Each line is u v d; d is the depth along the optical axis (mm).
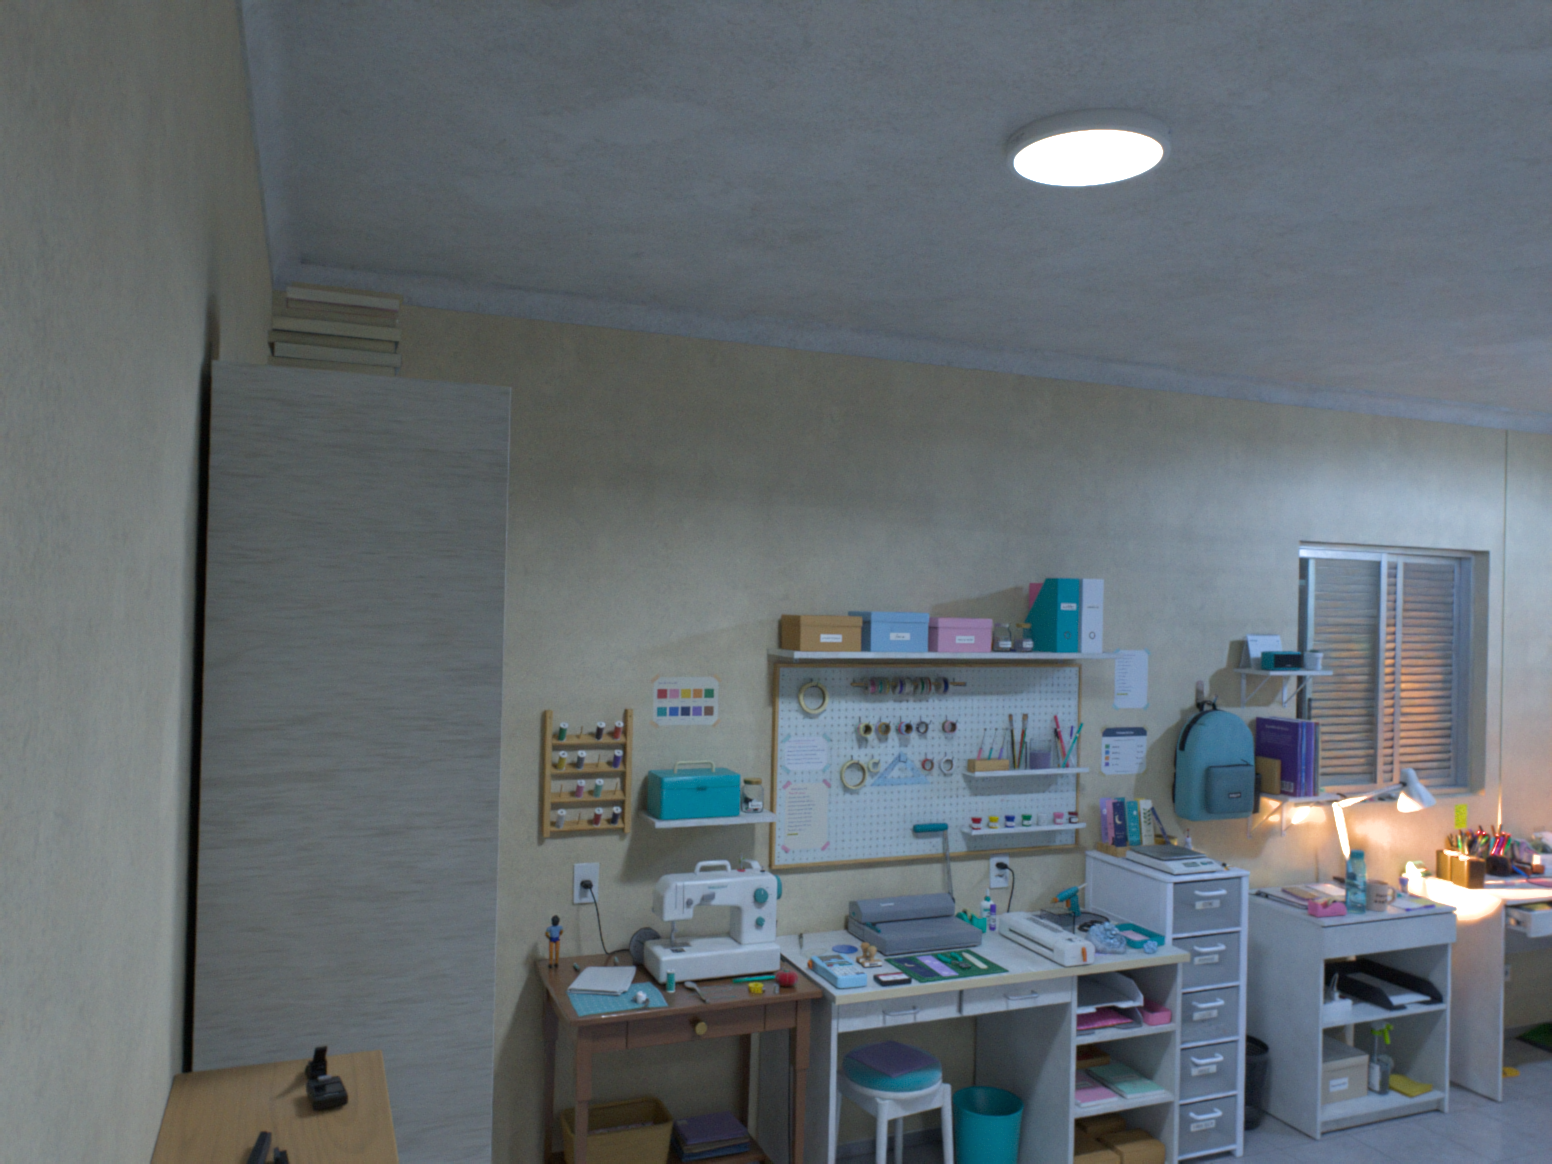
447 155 2298
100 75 637
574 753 3403
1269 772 4259
